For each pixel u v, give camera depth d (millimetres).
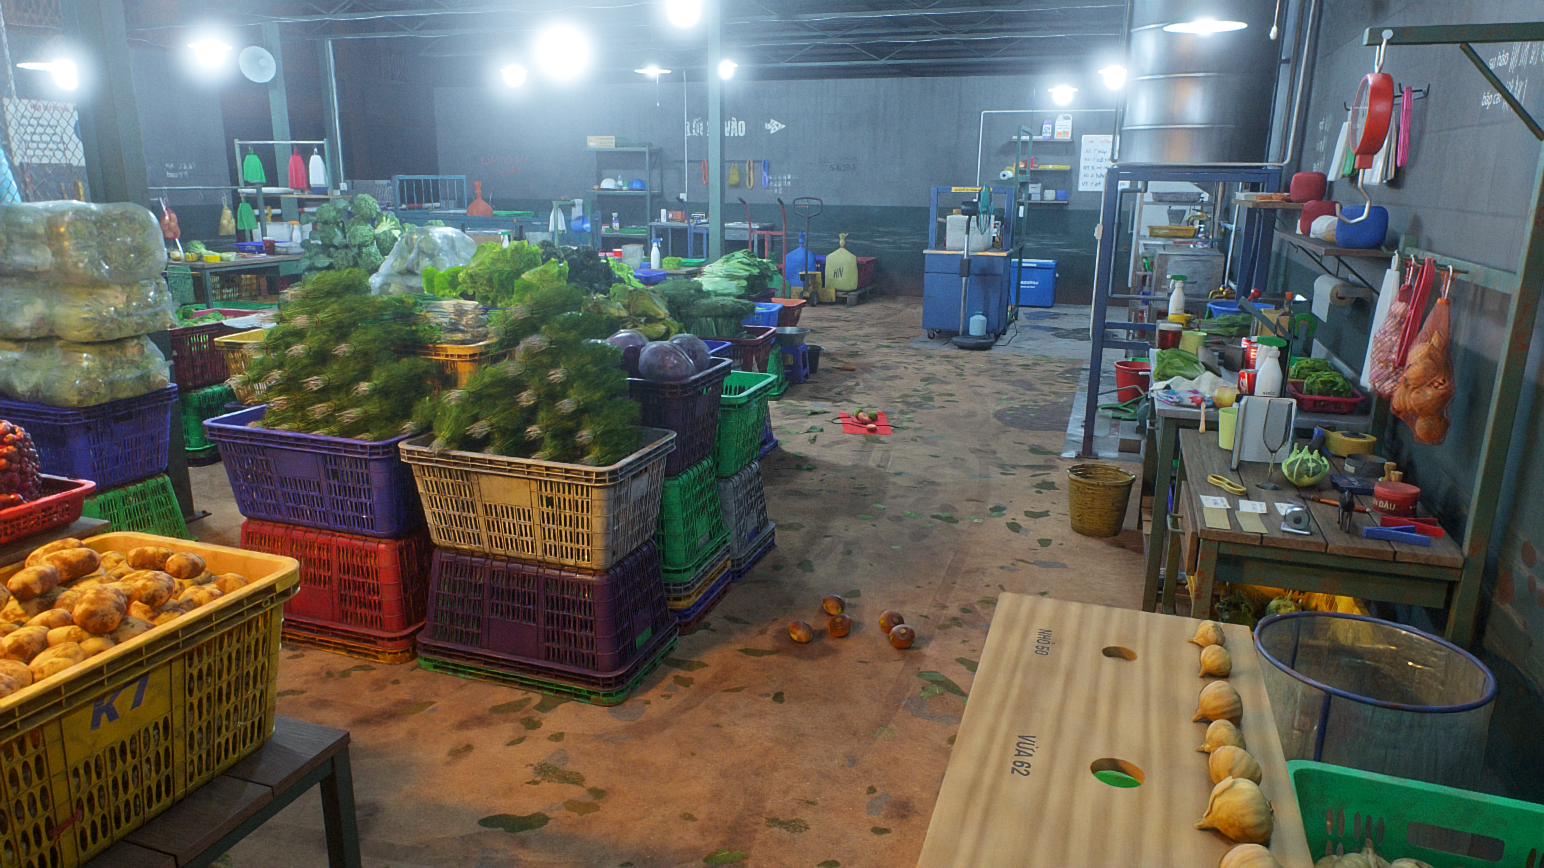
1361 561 2094
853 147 12363
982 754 1210
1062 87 10343
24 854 1374
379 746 2651
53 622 1467
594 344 2965
